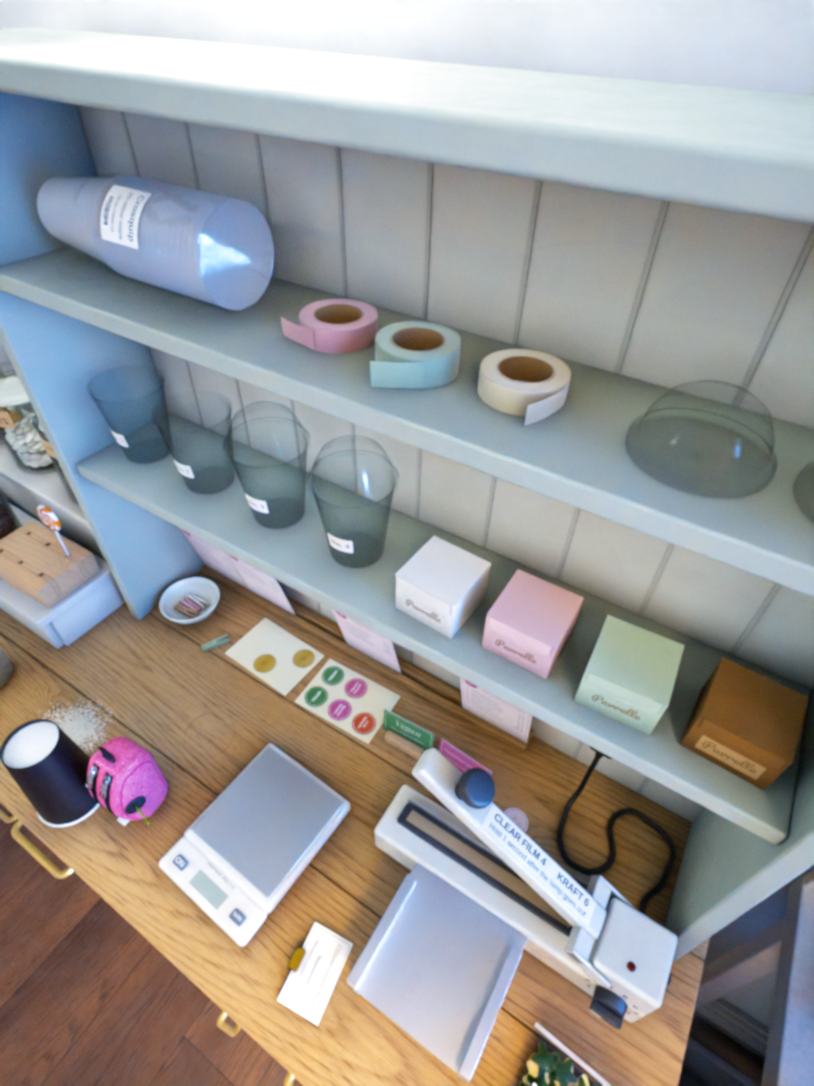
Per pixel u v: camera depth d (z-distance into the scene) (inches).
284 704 35.37
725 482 14.90
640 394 18.04
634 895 28.33
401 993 23.68
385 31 18.73
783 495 14.57
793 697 19.40
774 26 14.13
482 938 25.11
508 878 26.32
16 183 24.07
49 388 28.46
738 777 19.48
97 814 30.50
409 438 16.94
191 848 28.80
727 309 16.34
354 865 29.02
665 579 22.76
